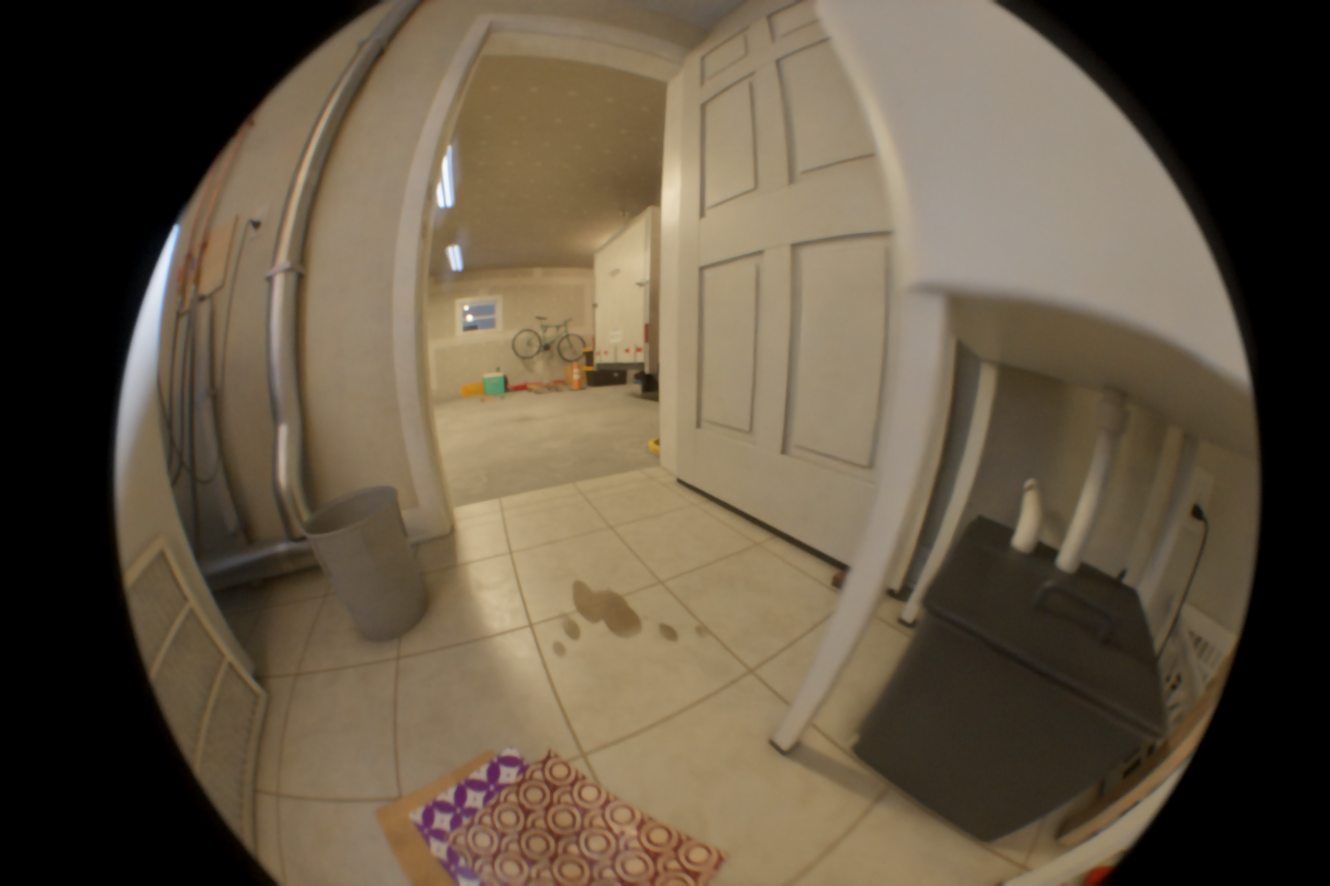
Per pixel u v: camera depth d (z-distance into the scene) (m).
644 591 0.707
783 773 0.323
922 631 0.250
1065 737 0.092
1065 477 0.352
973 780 0.169
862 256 0.535
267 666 0.223
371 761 0.216
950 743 0.206
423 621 0.531
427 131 0.362
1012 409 0.435
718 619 0.628
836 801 0.268
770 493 0.925
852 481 0.702
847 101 0.353
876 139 0.116
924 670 0.242
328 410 0.553
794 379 0.785
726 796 0.298
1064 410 0.334
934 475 0.536
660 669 0.509
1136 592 0.133
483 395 5.535
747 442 0.973
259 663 0.211
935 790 0.209
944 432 0.503
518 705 0.407
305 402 0.492
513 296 5.819
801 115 0.461
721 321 0.933
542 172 2.261
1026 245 0.076
